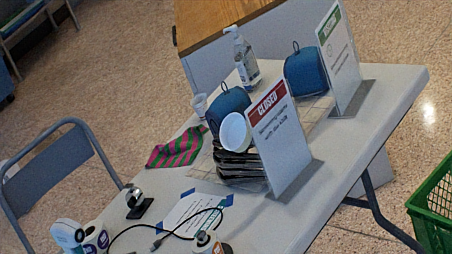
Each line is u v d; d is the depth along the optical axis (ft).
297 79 7.293
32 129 17.337
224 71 9.392
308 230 5.932
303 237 5.897
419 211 8.217
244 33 9.246
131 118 15.398
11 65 20.035
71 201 13.880
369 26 13.789
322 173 6.344
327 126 6.846
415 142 10.622
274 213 6.227
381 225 7.382
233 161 6.721
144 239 6.802
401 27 13.235
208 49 9.266
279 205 6.278
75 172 14.698
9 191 9.085
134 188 7.137
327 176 6.282
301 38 9.354
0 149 17.298
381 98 6.794
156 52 17.468
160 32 18.317
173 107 14.910
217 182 6.962
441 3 13.238
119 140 14.886
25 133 17.345
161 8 19.582
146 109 15.399
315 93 7.353
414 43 12.636
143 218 7.075
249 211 6.404
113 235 7.088
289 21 9.258
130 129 15.035
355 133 6.566
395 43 12.916
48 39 21.950
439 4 13.243
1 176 8.999
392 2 14.089
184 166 7.456
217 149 6.966
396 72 7.007
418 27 12.972
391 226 7.385
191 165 7.410
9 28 20.112
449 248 8.166
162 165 7.660
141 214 7.106
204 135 7.745
